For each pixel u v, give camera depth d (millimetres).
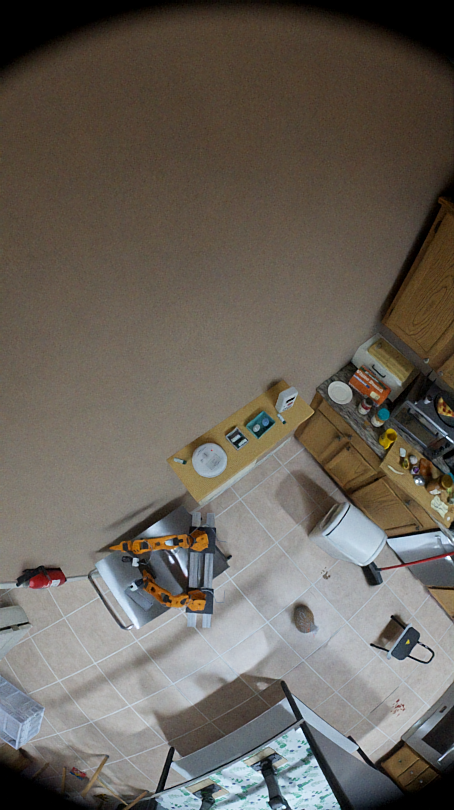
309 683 1618
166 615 1885
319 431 2086
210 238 447
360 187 541
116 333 481
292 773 805
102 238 326
